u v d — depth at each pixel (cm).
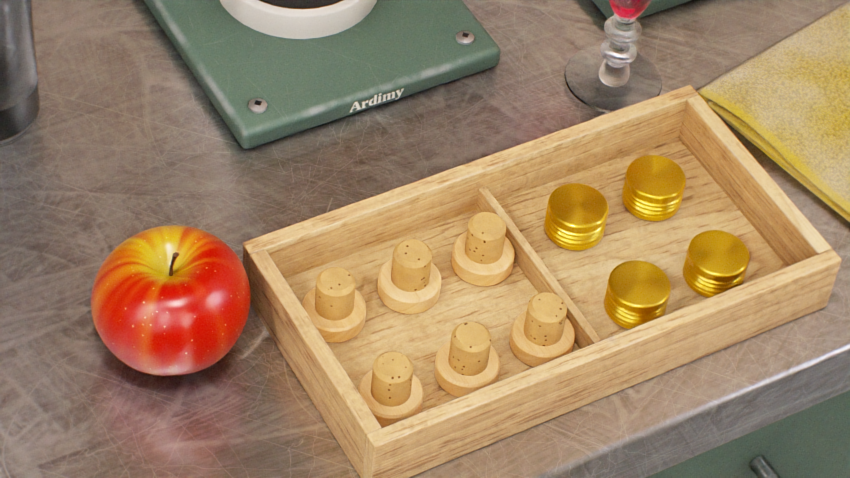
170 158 109.1
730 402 101.9
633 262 103.4
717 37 118.1
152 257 97.9
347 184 108.9
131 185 107.7
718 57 117.1
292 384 100.3
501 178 106.6
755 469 113.3
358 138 111.0
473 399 96.1
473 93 113.8
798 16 119.8
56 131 109.8
